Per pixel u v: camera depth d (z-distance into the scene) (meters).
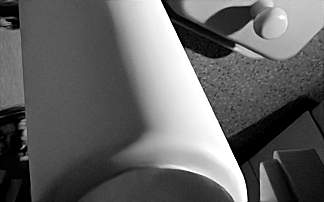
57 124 0.101
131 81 0.103
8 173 0.090
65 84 0.107
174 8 0.447
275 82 0.619
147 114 0.096
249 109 0.636
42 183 0.096
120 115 0.095
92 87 0.103
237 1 0.452
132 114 0.095
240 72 0.597
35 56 0.122
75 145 0.094
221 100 0.615
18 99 0.274
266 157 0.654
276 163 0.089
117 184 0.088
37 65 0.119
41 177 0.097
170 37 0.124
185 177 0.089
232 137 0.658
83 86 0.104
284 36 0.488
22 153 0.268
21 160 0.268
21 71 0.286
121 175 0.092
